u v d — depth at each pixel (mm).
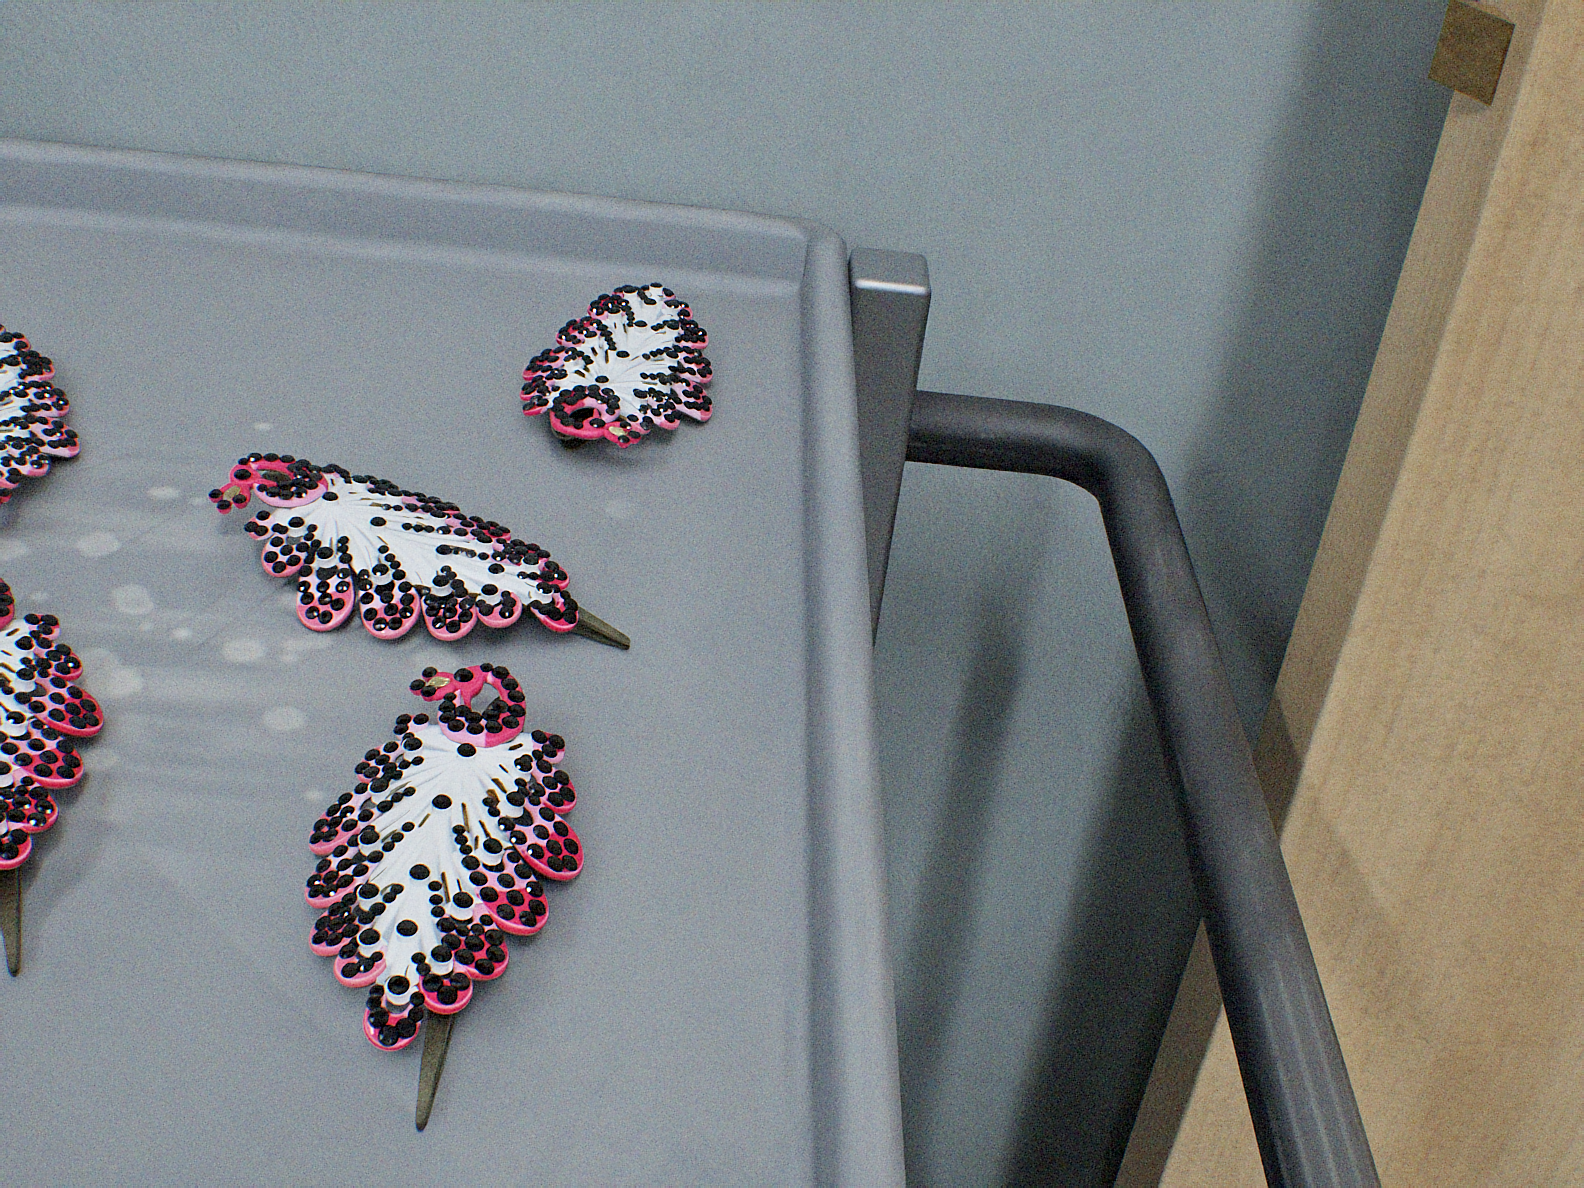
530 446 481
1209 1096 609
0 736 346
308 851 352
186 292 526
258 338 509
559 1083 315
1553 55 417
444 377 504
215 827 354
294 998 322
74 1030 309
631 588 436
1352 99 635
